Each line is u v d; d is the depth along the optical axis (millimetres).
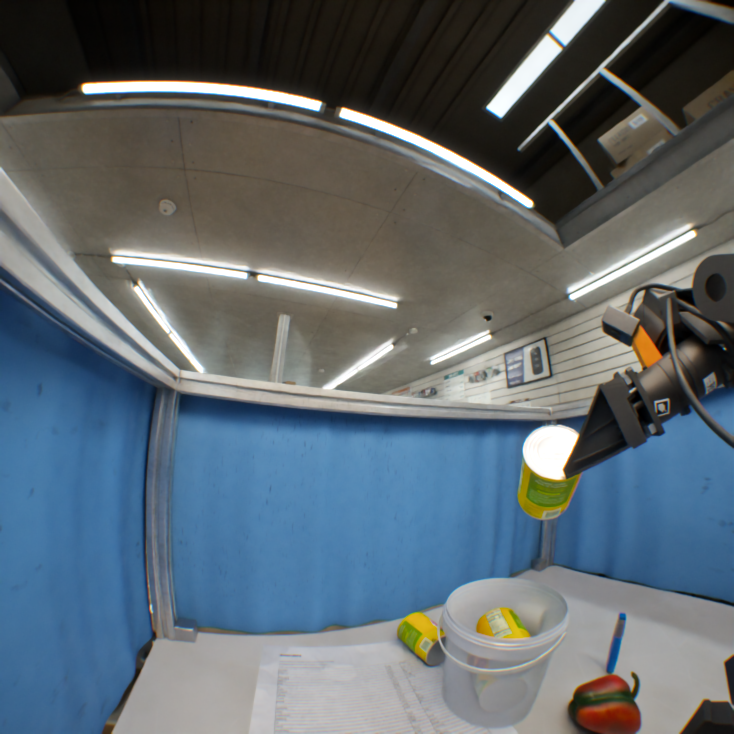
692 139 470
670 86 763
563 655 244
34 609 83
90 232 1215
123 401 313
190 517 423
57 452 161
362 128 959
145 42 980
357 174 1083
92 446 235
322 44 1362
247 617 391
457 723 168
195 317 2608
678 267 1123
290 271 1862
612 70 985
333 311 2456
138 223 1252
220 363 4367
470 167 1057
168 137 780
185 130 770
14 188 58
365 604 476
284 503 495
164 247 1509
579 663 211
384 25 1185
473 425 698
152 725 114
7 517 89
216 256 1661
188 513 424
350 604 466
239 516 459
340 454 566
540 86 1423
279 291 2131
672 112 837
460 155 2442
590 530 558
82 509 196
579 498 629
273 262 1756
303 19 1126
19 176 624
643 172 764
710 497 269
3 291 90
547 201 2404
